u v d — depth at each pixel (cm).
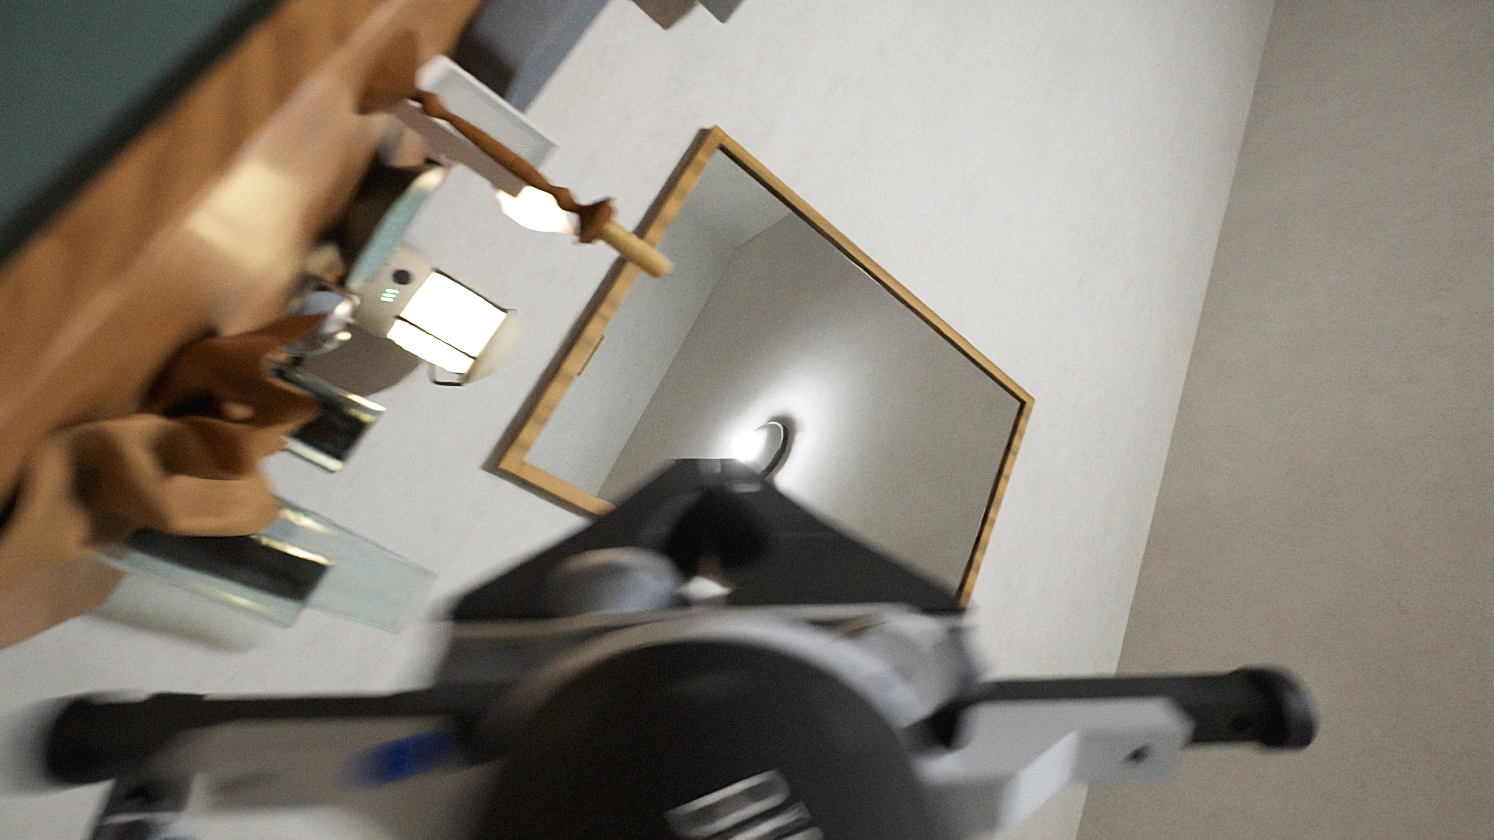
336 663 71.4
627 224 93.5
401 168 49.2
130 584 63.5
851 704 7.0
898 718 7.6
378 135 43.7
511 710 7.8
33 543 30.3
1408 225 148.9
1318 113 184.7
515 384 83.7
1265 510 139.1
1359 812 104.5
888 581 11.7
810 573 11.9
